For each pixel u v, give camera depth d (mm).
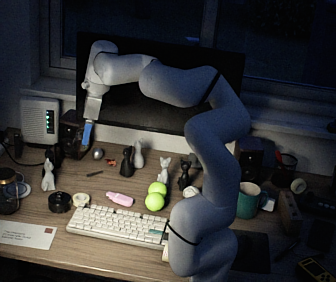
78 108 1902
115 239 1677
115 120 1903
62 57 2190
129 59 1464
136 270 1586
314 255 1688
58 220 1749
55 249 1631
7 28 2042
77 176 1970
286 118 2079
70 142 2016
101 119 1909
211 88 1277
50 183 1871
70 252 1626
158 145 2186
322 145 2063
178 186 1971
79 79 1849
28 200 1824
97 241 1680
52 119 2061
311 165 2125
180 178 1933
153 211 1833
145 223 1732
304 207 1895
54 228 1710
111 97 1863
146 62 1481
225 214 1263
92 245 1662
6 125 2250
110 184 1945
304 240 1765
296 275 1620
